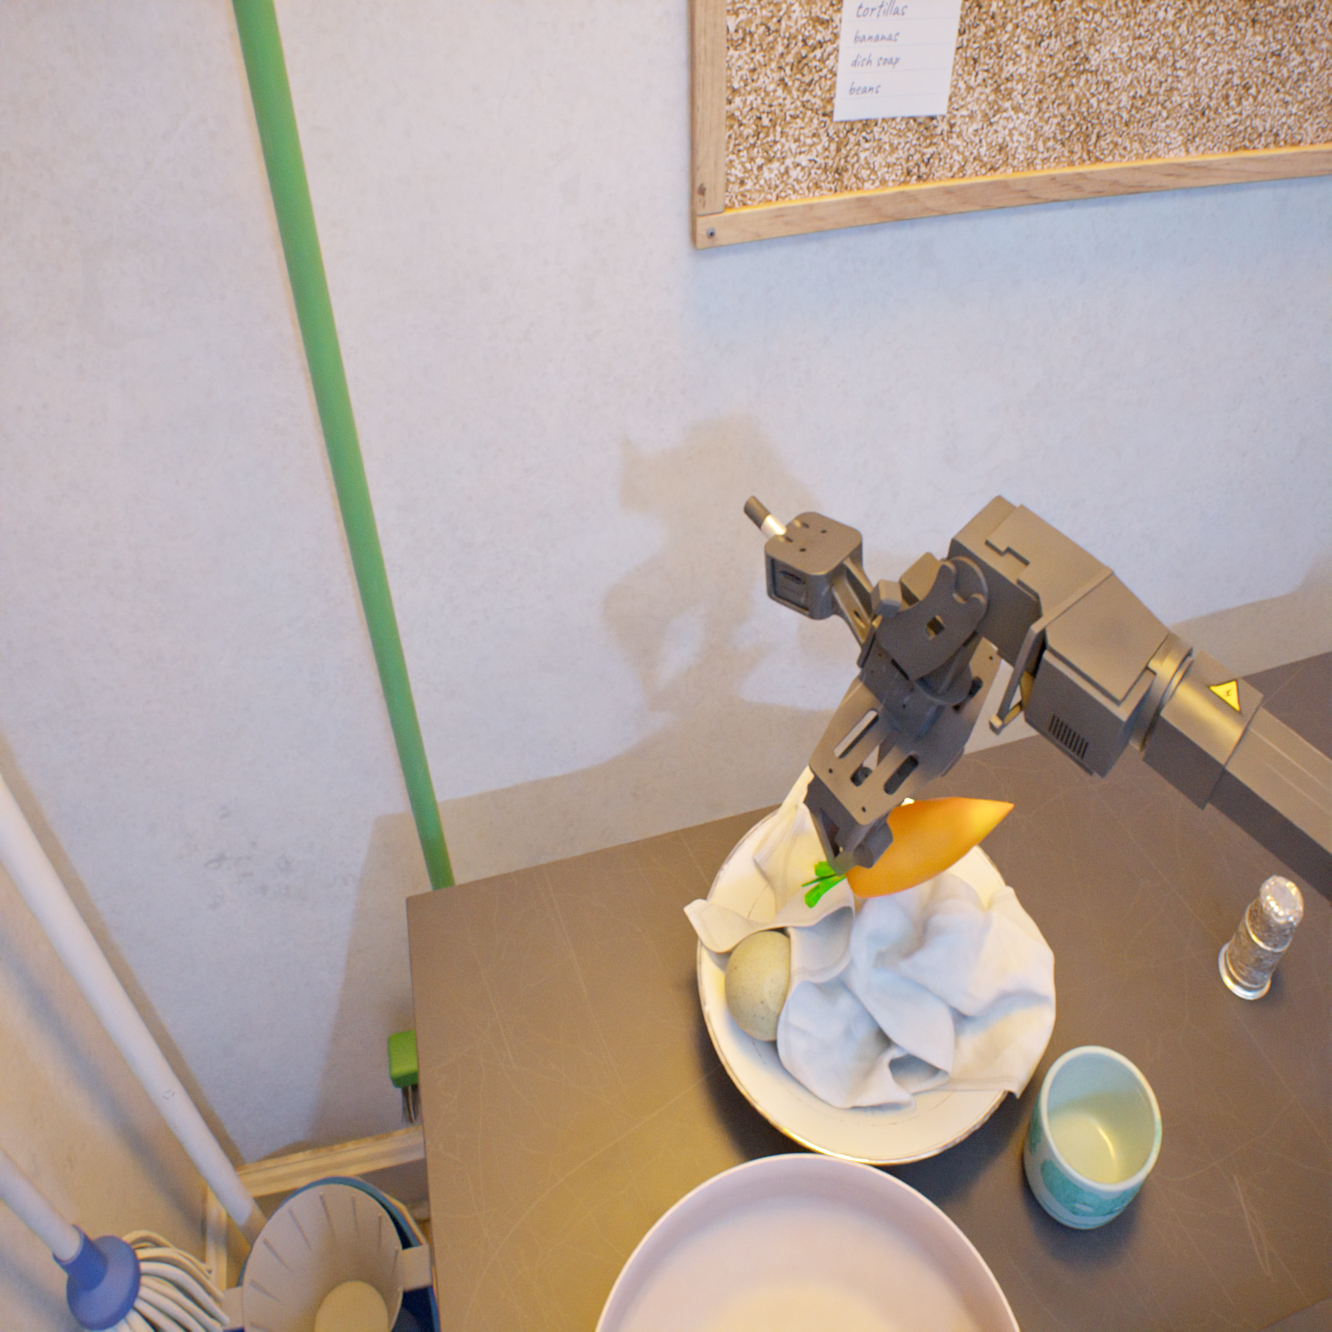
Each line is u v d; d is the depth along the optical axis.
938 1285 0.676
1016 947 0.744
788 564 0.613
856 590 0.613
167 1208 1.250
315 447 0.813
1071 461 1.010
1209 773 0.461
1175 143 0.816
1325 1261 0.696
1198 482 1.069
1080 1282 0.699
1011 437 0.975
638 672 1.036
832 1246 0.702
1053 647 0.476
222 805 1.007
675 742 1.107
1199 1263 0.701
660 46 0.700
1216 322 0.950
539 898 0.883
